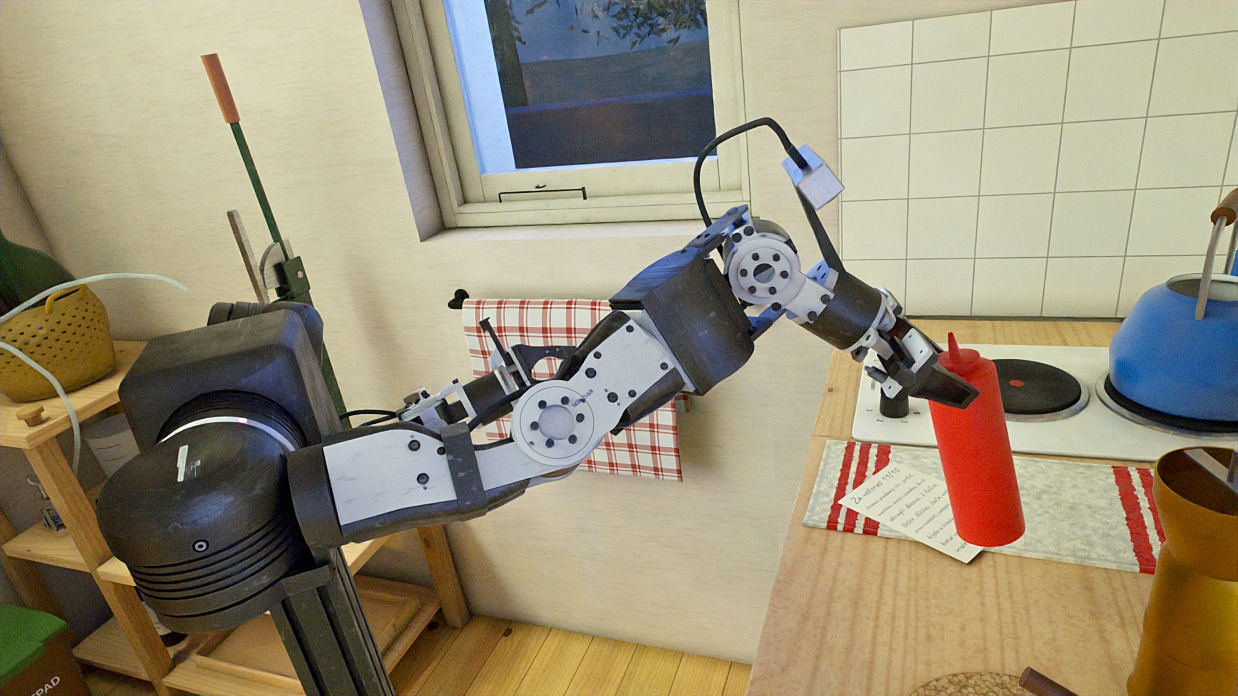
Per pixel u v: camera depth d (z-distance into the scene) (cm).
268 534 45.1
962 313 122.9
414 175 152.8
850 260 125.4
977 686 59.4
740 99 129.5
